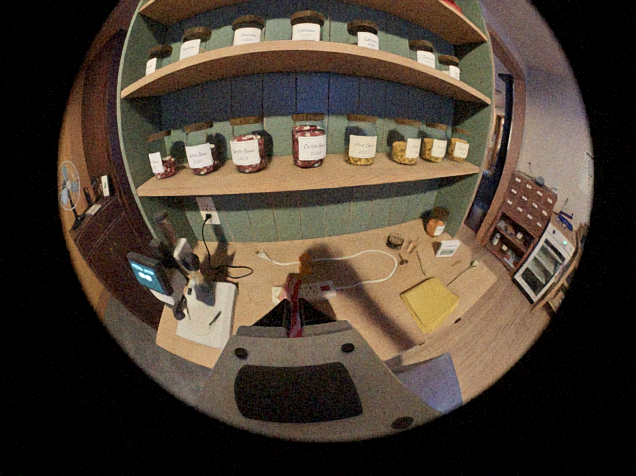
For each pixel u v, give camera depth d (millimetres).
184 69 190
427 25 344
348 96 442
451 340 530
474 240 1507
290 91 407
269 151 459
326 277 456
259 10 284
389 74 360
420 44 290
